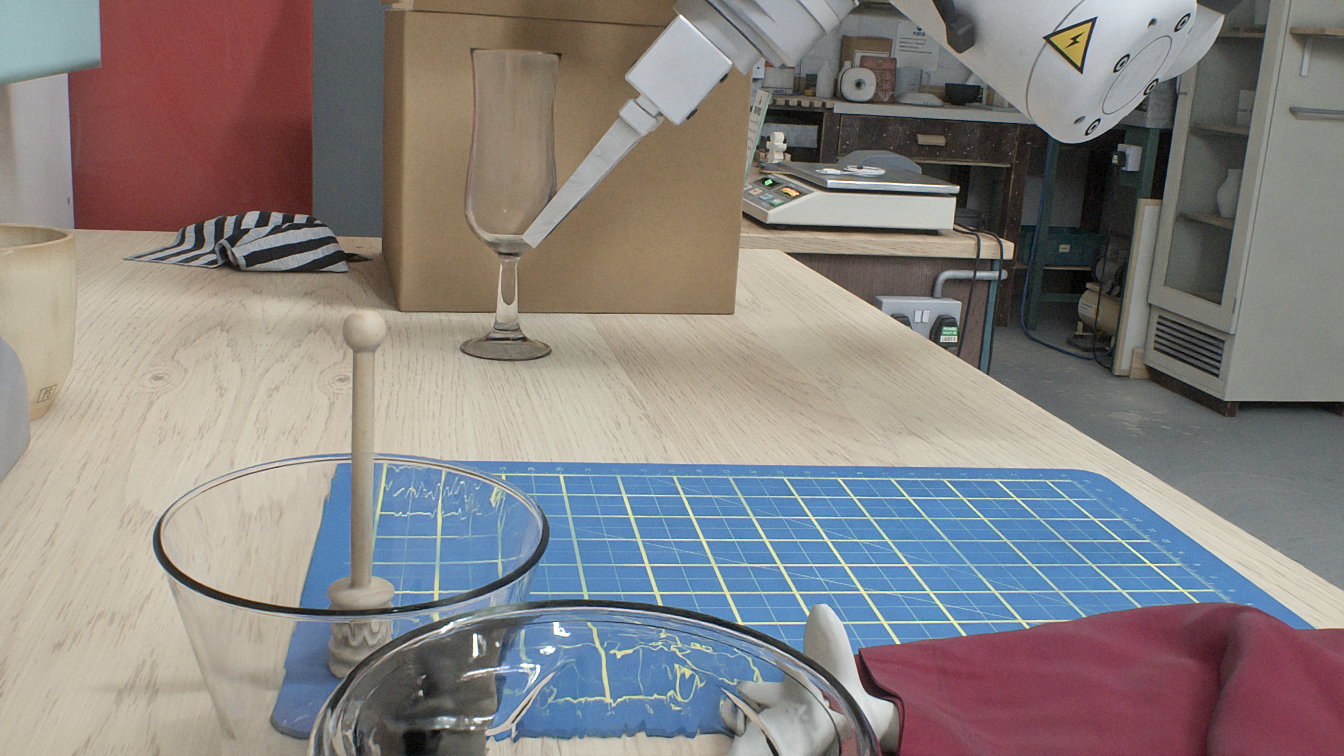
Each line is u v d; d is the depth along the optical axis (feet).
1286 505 11.211
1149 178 14.999
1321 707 1.185
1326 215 13.488
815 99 16.950
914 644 1.356
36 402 2.027
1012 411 2.481
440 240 2.951
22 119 3.336
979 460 2.169
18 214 3.313
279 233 3.340
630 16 2.916
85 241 3.586
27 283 1.944
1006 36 2.175
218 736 1.202
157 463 1.902
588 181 2.469
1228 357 13.750
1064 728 1.221
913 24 18.548
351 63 17.761
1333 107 13.184
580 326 2.948
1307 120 13.163
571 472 1.951
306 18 3.906
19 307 1.943
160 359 2.454
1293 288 13.631
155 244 3.606
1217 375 14.682
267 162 3.990
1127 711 1.246
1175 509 1.991
